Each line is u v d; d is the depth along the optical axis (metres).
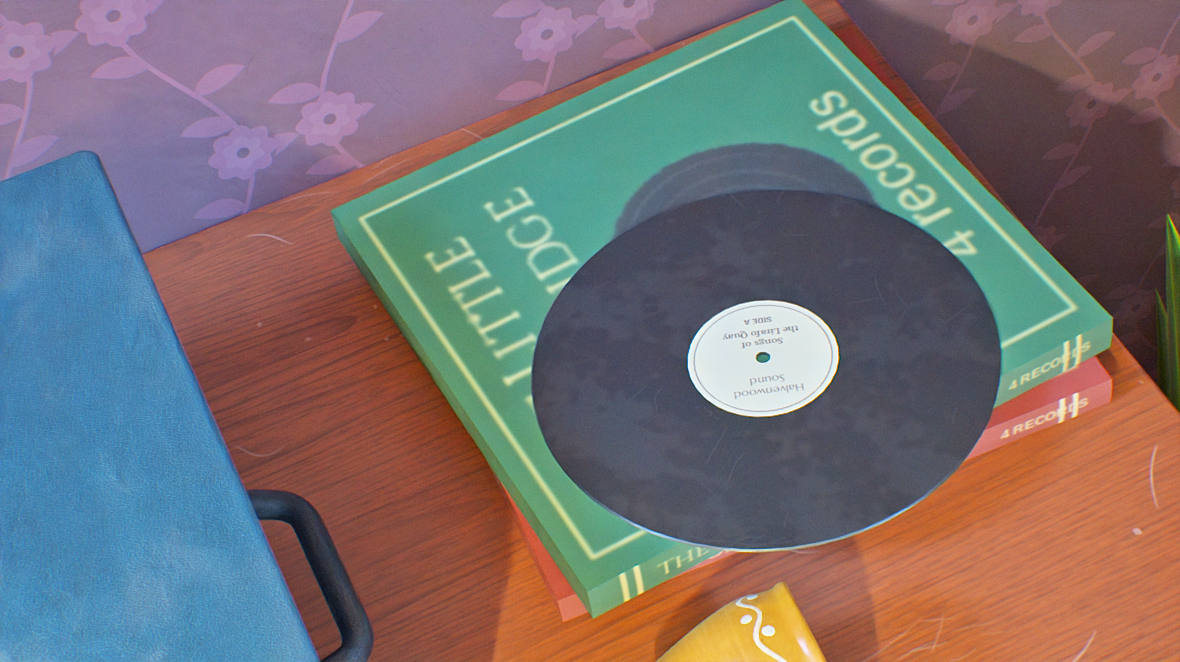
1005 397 1.205
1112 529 1.173
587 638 1.167
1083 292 1.221
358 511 1.238
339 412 1.285
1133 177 1.758
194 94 1.323
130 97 1.305
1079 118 1.680
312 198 1.400
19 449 1.036
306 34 1.327
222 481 1.010
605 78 1.439
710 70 1.368
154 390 1.050
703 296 1.248
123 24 1.269
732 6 1.455
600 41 1.428
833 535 1.134
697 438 1.184
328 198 1.398
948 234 1.259
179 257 1.380
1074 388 1.210
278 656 0.946
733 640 1.058
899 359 1.203
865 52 1.398
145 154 1.337
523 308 1.260
